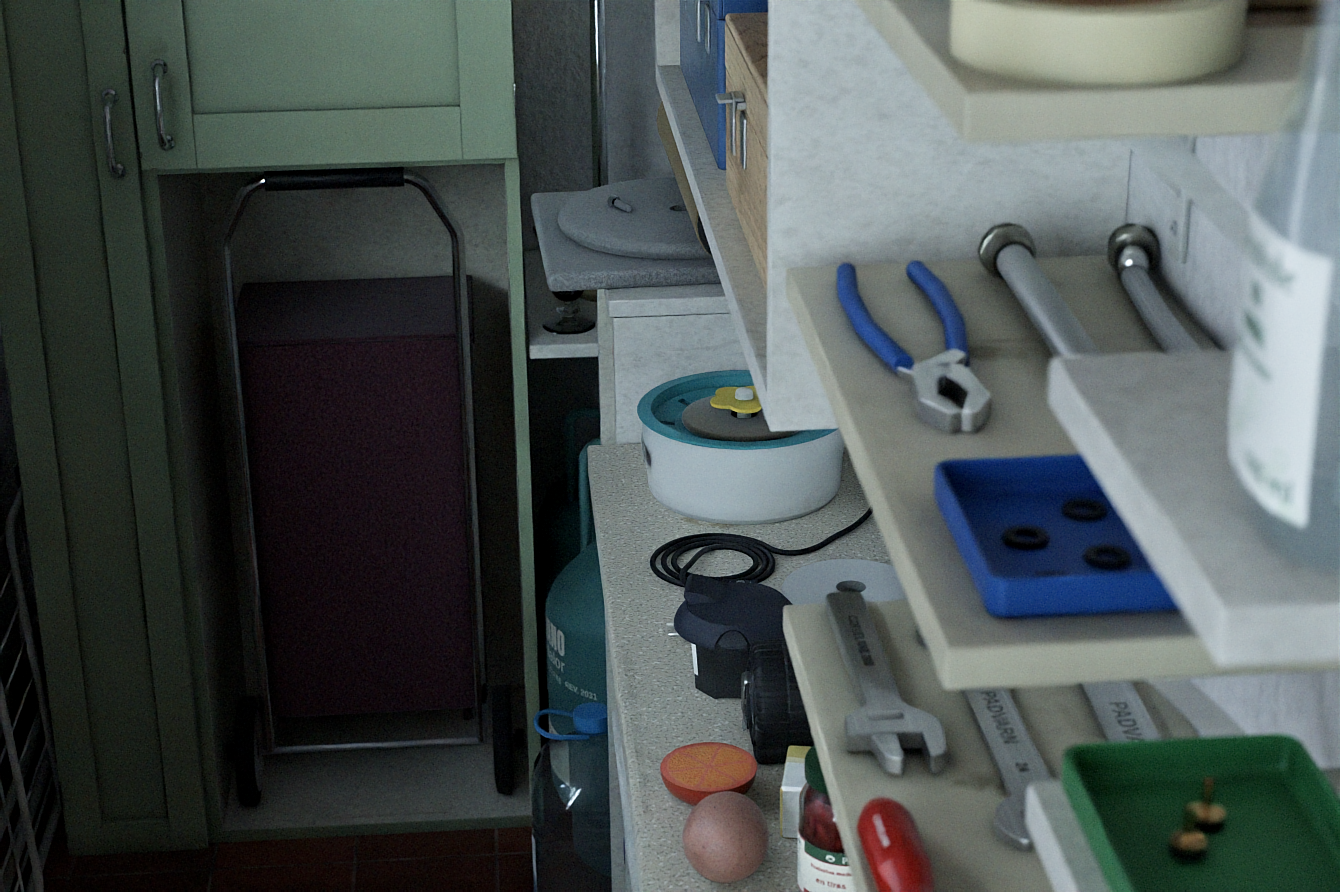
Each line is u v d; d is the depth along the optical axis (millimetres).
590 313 3190
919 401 1067
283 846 3308
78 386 3032
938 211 1311
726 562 2059
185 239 3184
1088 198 1315
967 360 1124
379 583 3295
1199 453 717
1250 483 654
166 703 3208
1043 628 872
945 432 1056
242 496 3199
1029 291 1185
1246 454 655
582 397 3565
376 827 3330
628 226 2378
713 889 1573
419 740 3379
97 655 3181
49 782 3356
